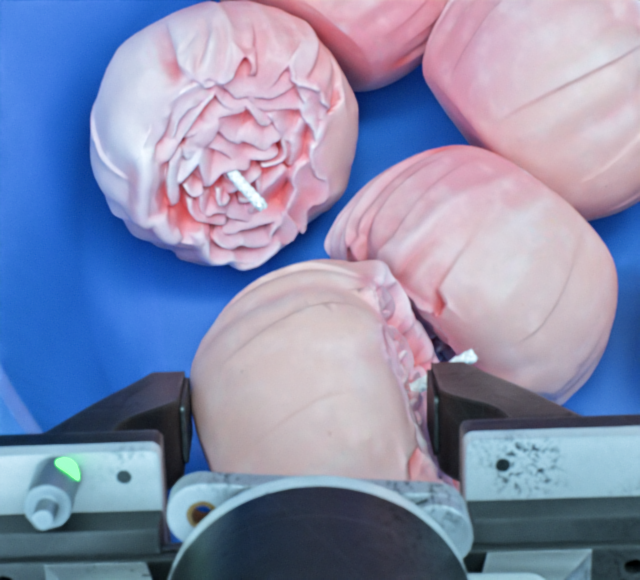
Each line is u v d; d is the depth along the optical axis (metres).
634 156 0.383
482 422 0.267
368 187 0.385
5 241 0.398
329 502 0.228
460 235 0.358
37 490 0.252
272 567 0.211
